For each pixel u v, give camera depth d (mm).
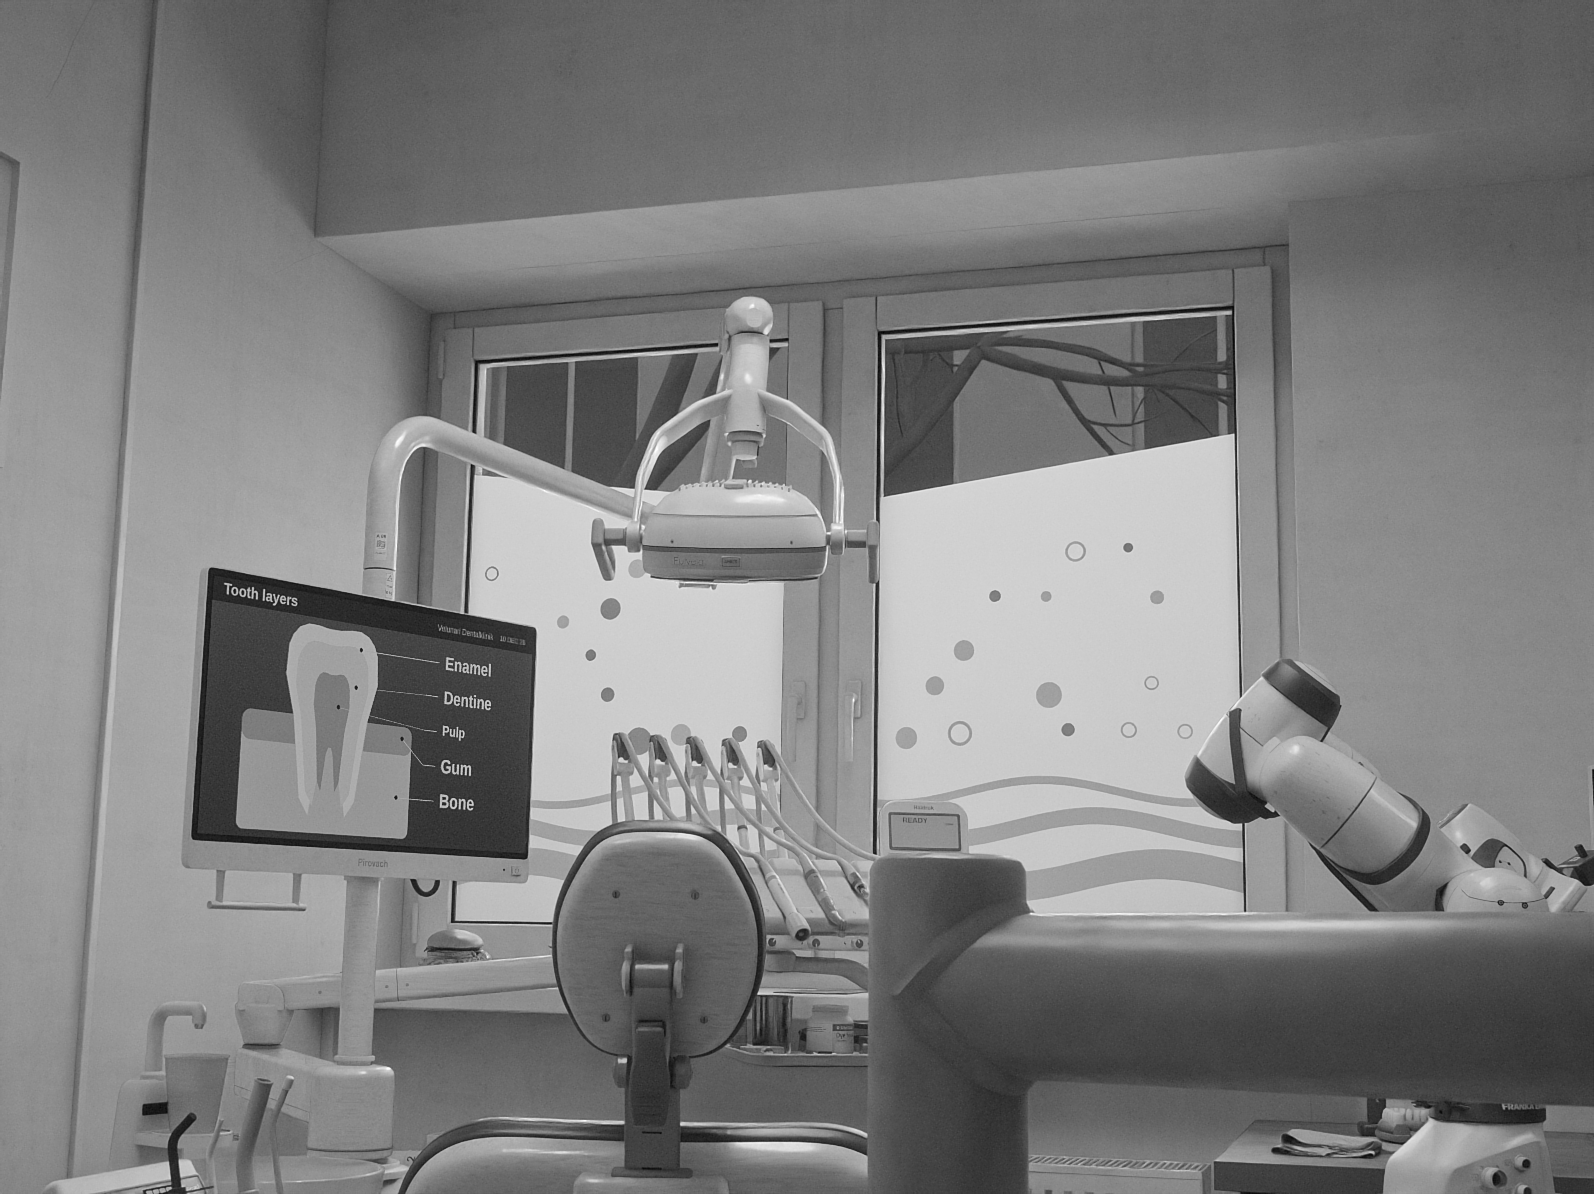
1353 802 2361
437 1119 3823
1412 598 3466
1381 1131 3016
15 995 3013
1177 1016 906
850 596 3970
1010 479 3942
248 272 3687
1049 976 949
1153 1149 3441
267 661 2186
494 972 3151
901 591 3968
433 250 3969
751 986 1671
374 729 2297
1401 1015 848
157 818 3367
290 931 3750
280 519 3764
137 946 3303
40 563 3101
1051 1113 3500
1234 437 3822
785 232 3836
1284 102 3405
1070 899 3776
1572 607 3389
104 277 3277
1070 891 3778
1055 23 3546
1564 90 3275
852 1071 3611
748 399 2817
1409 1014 847
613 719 4099
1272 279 3854
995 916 993
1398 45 3365
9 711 3021
